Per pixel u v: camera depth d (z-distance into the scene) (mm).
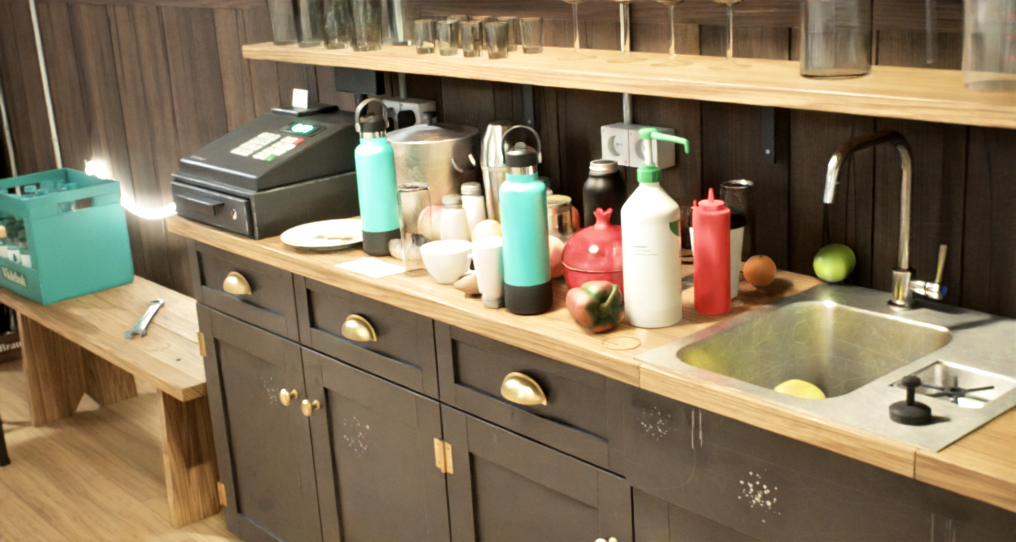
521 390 1920
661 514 1769
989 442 1374
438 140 2362
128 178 4091
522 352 1929
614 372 1715
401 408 2242
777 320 1850
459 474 2146
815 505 1528
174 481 3189
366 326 2256
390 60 2358
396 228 2286
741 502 1624
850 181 1941
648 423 1726
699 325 1812
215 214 2503
